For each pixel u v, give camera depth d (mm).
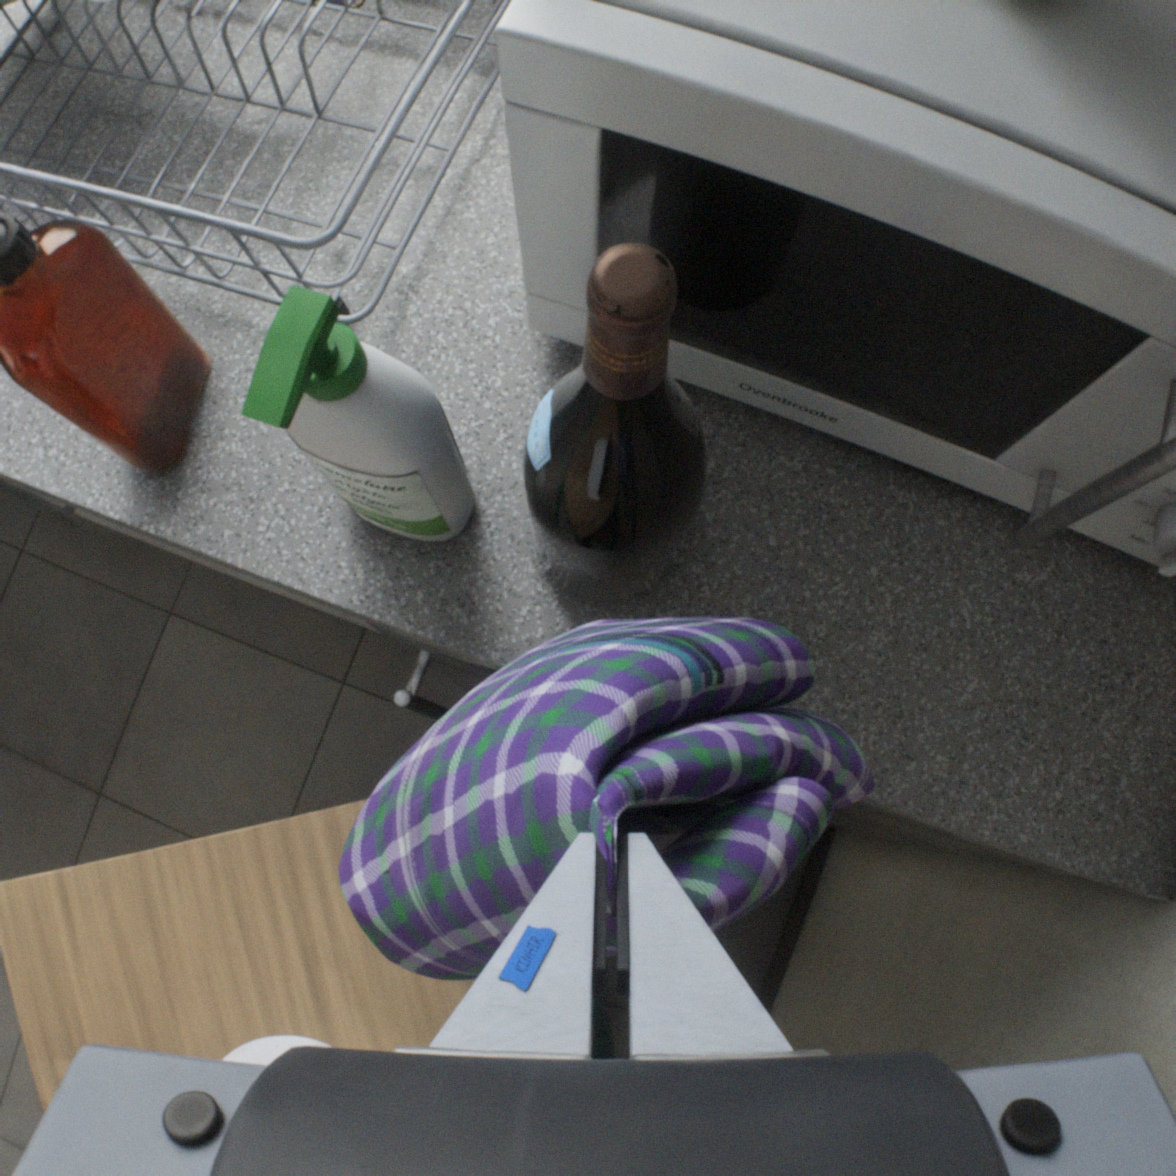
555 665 251
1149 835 525
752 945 1383
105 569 1463
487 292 576
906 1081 68
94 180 590
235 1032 564
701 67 304
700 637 268
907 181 312
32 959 567
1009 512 559
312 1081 68
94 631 1444
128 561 1466
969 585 550
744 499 556
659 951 131
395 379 383
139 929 574
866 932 1050
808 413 531
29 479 550
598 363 299
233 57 533
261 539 546
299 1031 565
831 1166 60
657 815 291
